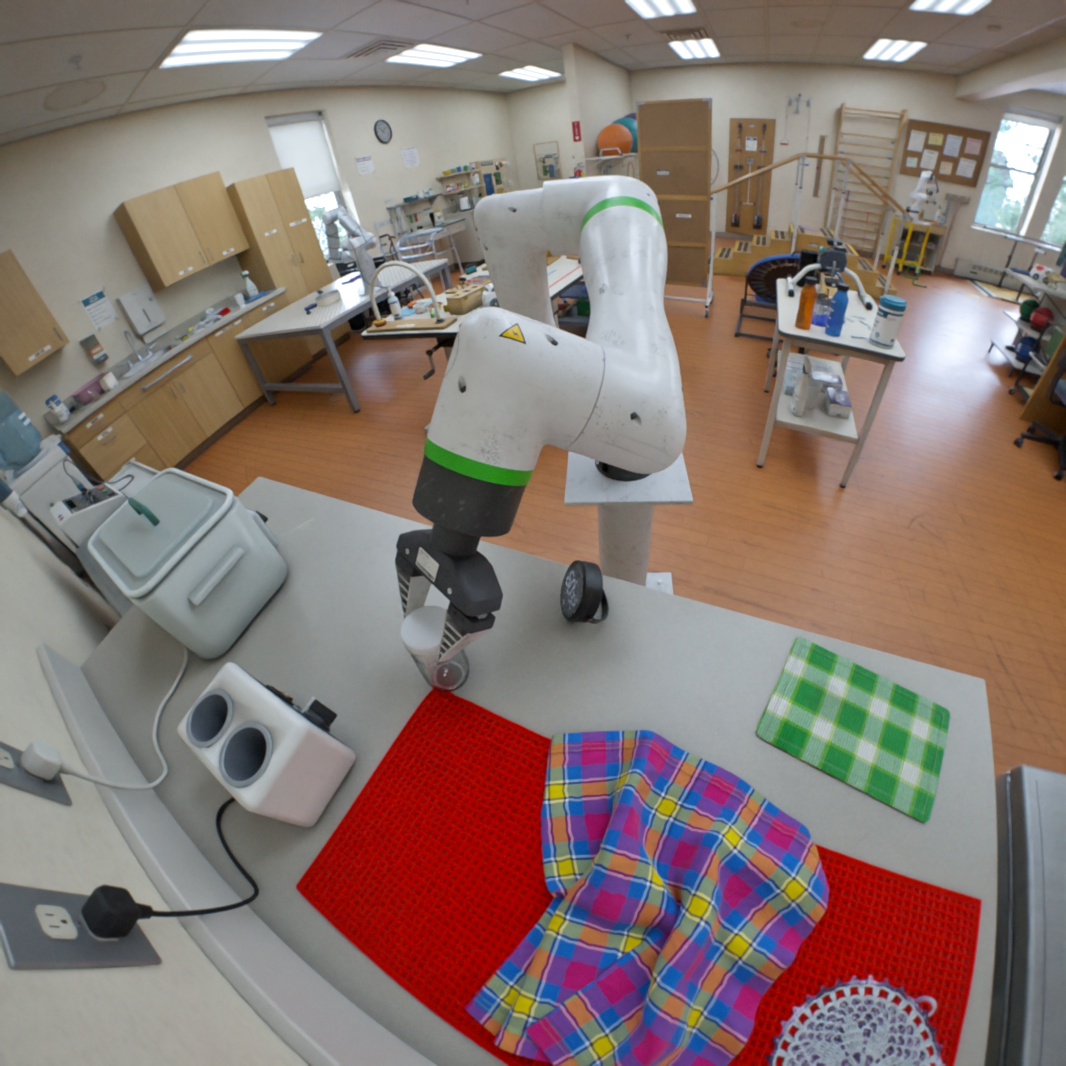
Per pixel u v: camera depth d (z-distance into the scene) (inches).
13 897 5.80
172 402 108.56
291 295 138.86
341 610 24.88
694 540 69.97
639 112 99.68
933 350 110.29
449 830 15.89
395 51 104.81
